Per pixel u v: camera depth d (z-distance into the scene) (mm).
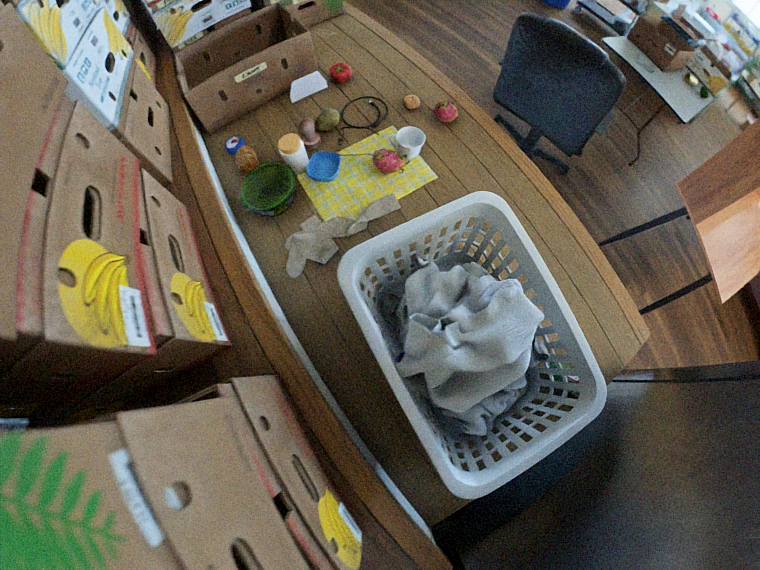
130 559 83
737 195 715
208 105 866
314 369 800
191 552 151
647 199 1871
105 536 78
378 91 1045
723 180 766
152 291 403
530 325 529
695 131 2178
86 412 417
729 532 166
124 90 481
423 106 1031
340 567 343
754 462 222
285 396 575
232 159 960
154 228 469
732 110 2519
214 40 895
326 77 1063
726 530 175
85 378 298
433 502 728
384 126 1001
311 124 872
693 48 1278
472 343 545
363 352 824
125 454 153
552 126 1266
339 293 860
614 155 1950
